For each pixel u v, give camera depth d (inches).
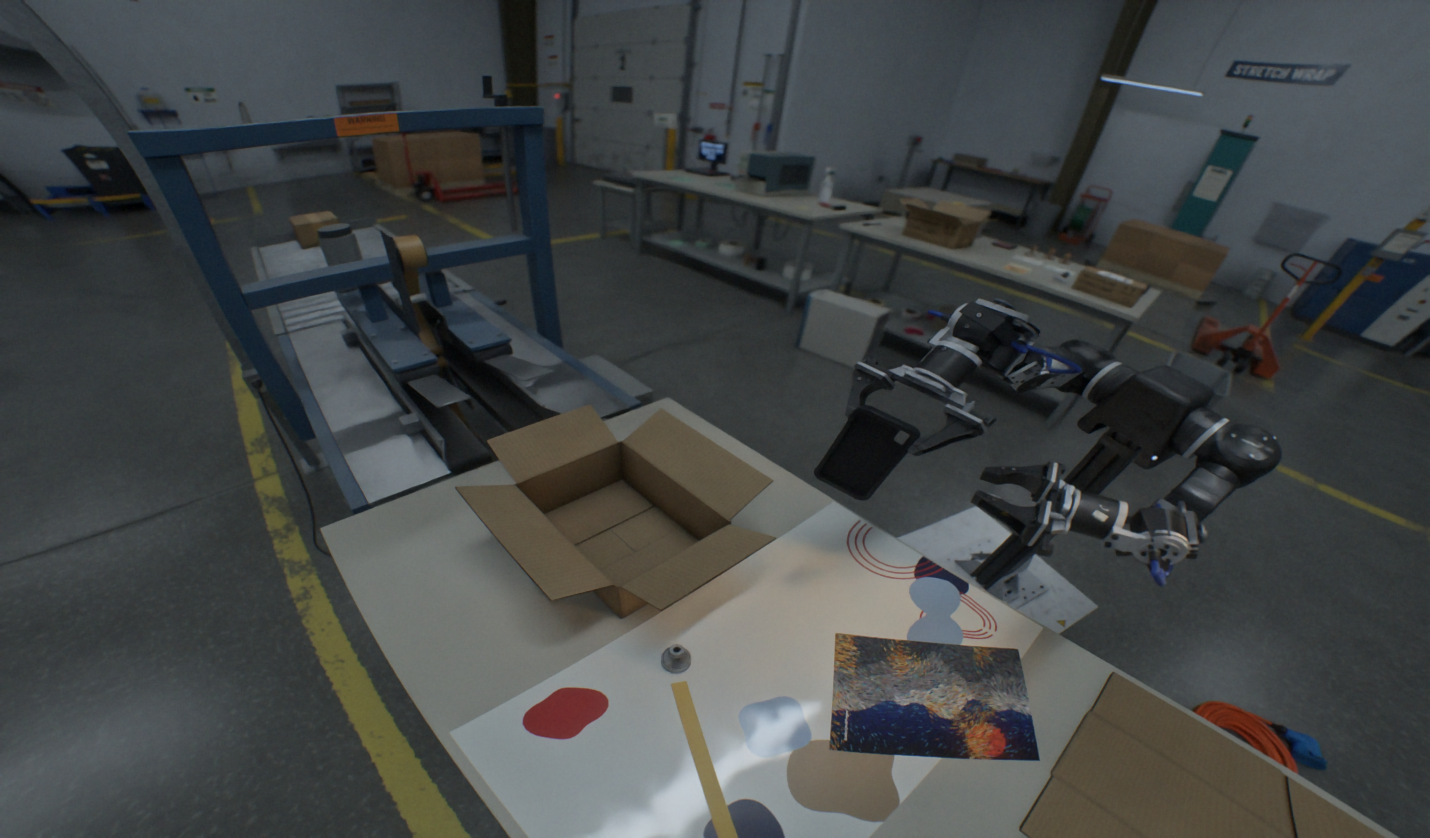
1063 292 85.70
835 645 28.88
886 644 29.10
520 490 31.34
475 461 40.86
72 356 91.27
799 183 142.67
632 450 35.90
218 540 57.83
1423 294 167.83
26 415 73.01
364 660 47.97
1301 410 120.29
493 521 26.81
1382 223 183.00
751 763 22.31
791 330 130.24
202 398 83.95
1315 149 187.66
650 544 34.41
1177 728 23.53
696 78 245.86
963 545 50.56
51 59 32.41
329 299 65.89
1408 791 41.94
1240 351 132.57
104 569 50.53
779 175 130.47
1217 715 46.36
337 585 55.74
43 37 31.79
